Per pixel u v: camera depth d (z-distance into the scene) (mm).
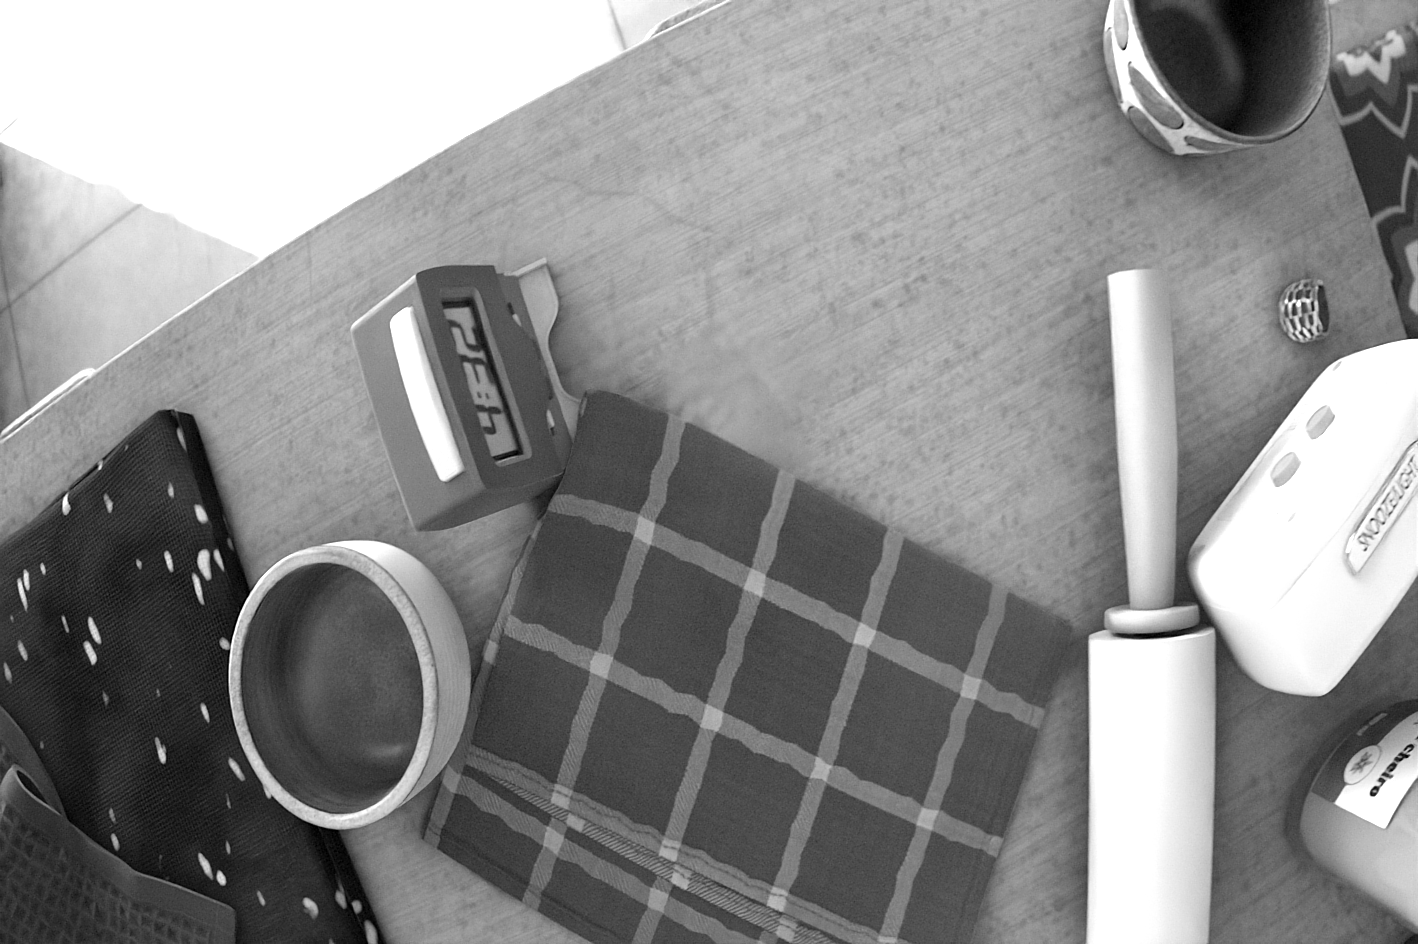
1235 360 446
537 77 1318
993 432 445
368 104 1318
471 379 385
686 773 437
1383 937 438
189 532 427
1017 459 445
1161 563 409
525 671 436
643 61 450
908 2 450
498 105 1318
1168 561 410
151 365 447
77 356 1311
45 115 1321
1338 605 349
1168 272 447
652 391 446
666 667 438
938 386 446
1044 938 439
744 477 436
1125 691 399
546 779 437
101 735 424
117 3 1325
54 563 427
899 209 448
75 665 425
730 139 449
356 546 388
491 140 449
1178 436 445
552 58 1319
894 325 446
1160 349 409
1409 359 358
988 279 447
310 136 1318
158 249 1314
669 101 449
